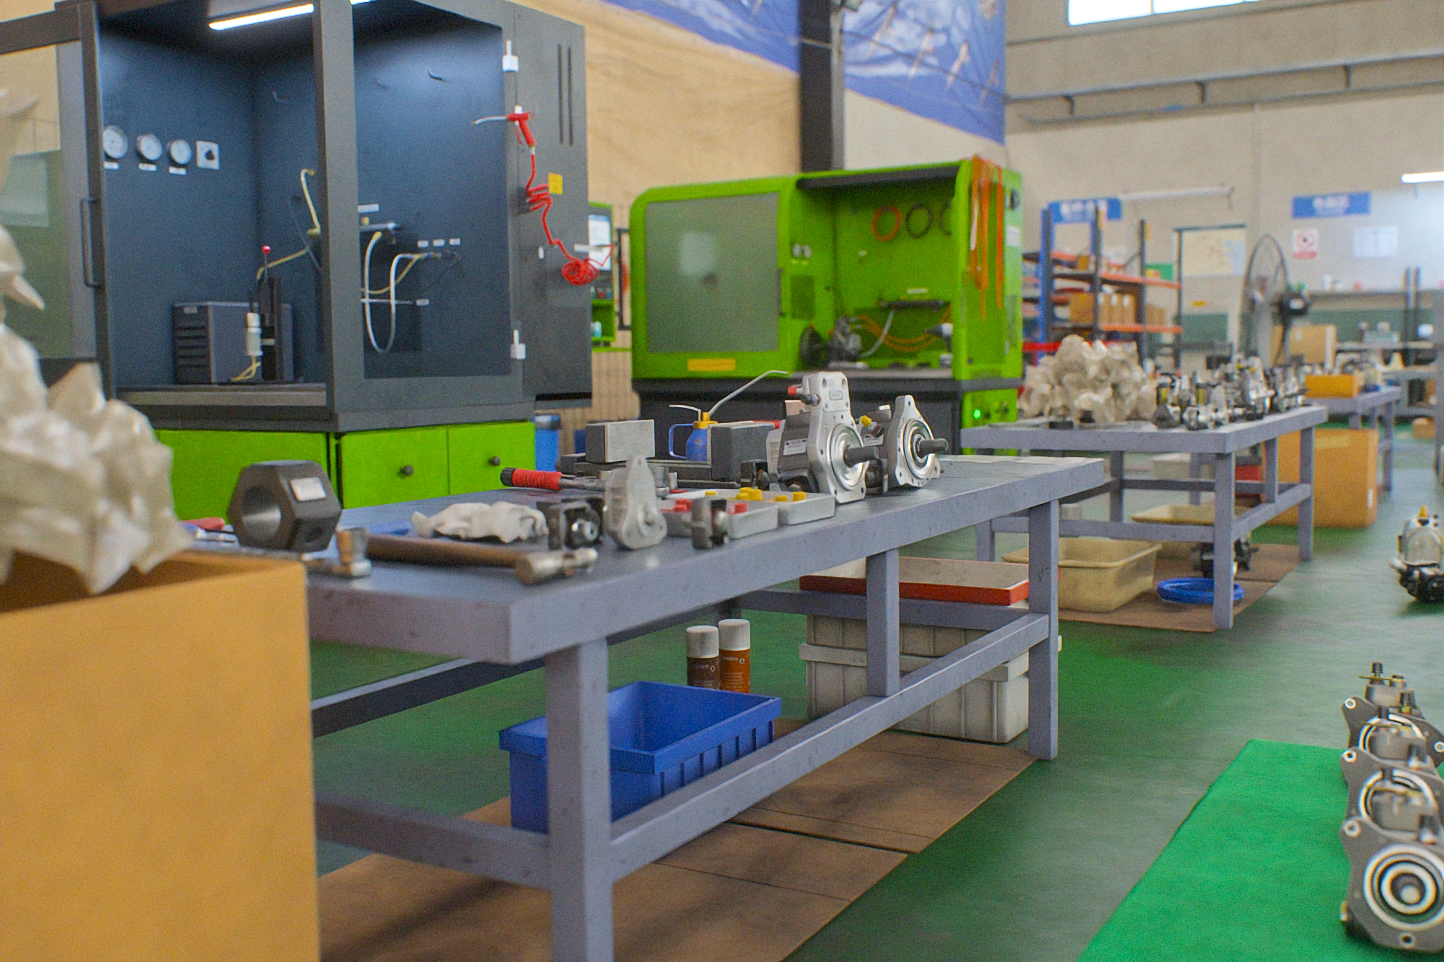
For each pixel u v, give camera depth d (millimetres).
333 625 1373
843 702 2945
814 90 12416
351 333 3977
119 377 4680
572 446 9737
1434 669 3373
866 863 2118
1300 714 2974
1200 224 15971
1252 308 8402
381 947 1838
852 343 7848
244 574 1118
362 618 1352
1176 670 3401
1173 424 4054
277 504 1604
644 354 8174
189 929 1077
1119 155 16373
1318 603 4274
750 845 2203
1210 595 4180
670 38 10658
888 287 8112
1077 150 16615
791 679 3363
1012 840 2227
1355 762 1700
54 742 976
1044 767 2618
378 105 4819
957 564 3138
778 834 2252
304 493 1539
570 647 1366
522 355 4593
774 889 2019
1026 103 16883
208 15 4542
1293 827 1826
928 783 2509
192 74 4896
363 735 2910
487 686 3334
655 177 10501
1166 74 16040
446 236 4708
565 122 4800
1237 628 3906
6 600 1359
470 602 1281
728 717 2496
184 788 1070
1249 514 4199
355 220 3978
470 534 1659
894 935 1869
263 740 1134
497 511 1666
